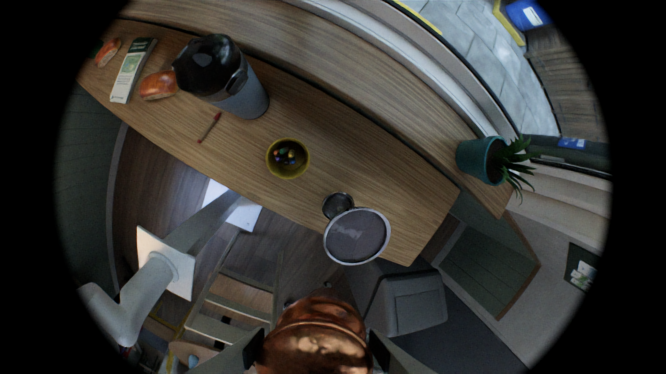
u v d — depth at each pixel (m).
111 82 0.253
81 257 0.520
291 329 0.067
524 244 0.554
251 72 0.209
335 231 0.301
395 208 0.491
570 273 0.290
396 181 0.474
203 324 0.465
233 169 0.402
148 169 1.015
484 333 0.743
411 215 0.506
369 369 0.055
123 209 1.013
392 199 0.484
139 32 0.233
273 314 0.734
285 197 0.436
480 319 0.860
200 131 0.367
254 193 0.422
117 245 1.047
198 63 0.132
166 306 1.281
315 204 0.452
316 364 0.054
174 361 1.131
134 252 1.104
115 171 0.921
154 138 0.343
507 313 0.700
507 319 0.668
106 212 0.896
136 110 0.310
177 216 1.136
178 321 1.348
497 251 1.071
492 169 0.232
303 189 0.439
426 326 0.622
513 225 0.457
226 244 1.249
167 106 0.333
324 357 0.056
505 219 0.471
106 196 0.867
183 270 0.405
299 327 0.068
